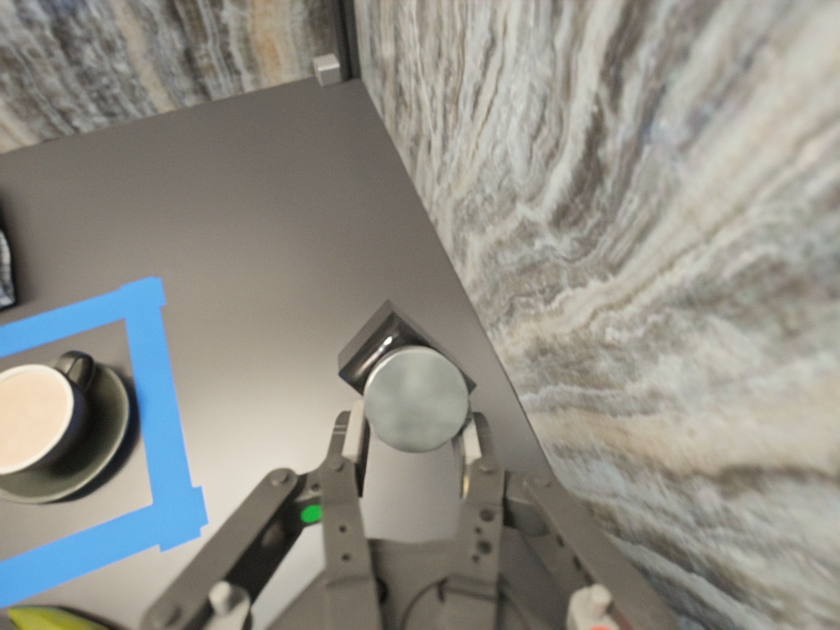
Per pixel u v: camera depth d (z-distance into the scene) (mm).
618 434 288
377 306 494
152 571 388
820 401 152
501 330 434
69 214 536
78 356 411
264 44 576
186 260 513
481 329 485
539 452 434
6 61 491
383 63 511
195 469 422
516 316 385
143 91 572
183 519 405
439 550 128
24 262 509
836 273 134
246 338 476
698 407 210
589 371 297
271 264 513
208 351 470
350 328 483
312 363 466
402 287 504
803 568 183
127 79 552
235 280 504
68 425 376
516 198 313
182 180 559
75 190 550
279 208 545
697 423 214
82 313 484
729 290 172
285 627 108
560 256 283
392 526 406
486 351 475
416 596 115
